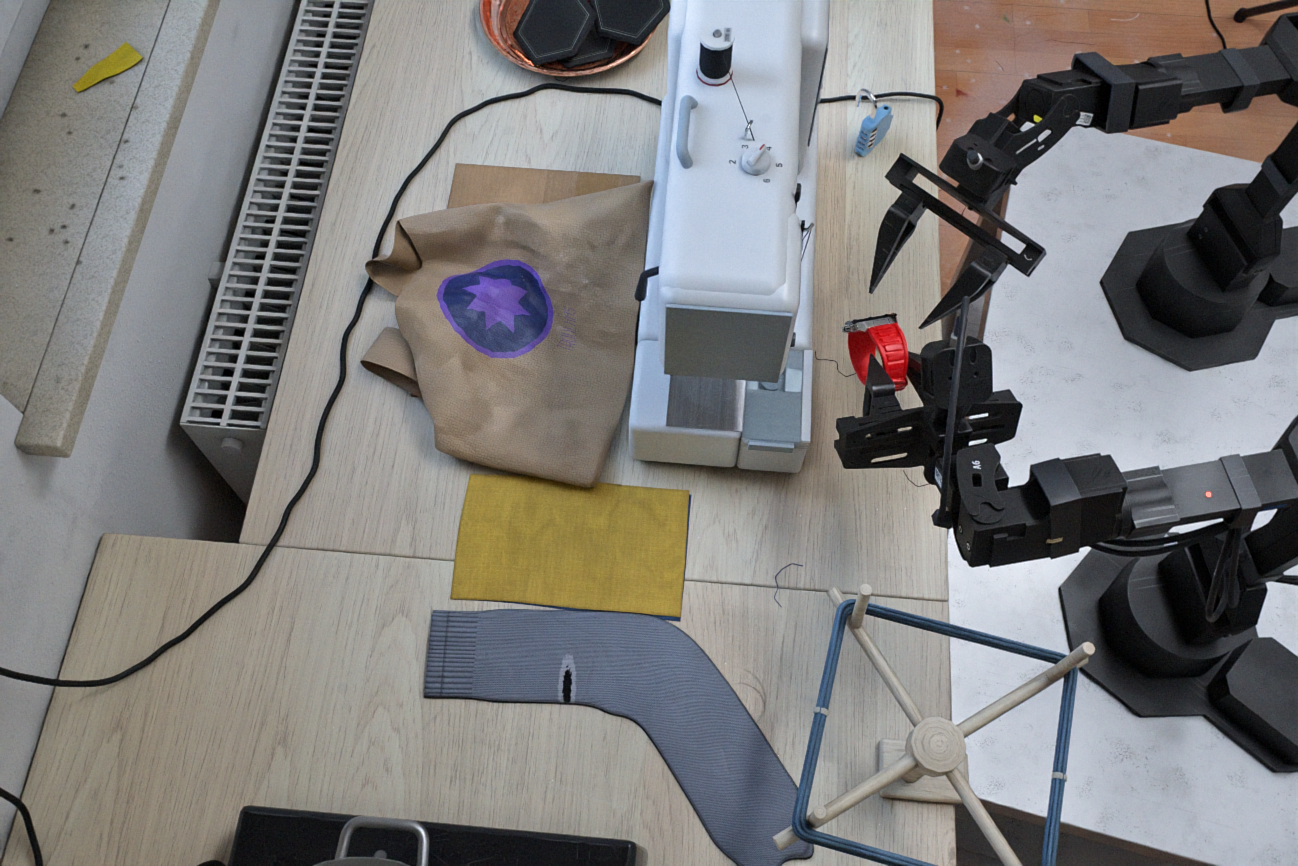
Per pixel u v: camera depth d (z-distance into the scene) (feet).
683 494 3.766
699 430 3.568
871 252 4.174
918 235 4.206
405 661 3.534
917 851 3.295
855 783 3.376
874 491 3.773
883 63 4.557
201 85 4.229
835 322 4.048
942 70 7.746
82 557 3.647
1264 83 3.381
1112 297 4.757
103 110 3.727
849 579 3.644
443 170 4.336
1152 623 3.919
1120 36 7.873
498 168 4.321
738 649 3.548
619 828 3.324
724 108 3.235
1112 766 3.978
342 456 3.830
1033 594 4.243
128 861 3.287
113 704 3.479
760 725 3.449
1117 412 4.563
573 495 3.765
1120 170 5.072
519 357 3.925
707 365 3.262
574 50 4.477
